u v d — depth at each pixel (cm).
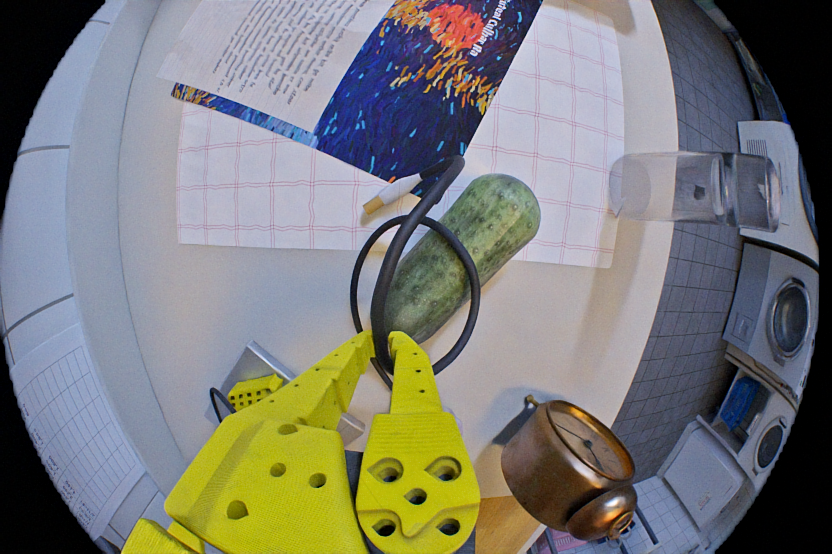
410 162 19.1
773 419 49.8
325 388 8.0
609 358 23.4
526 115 18.1
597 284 21.4
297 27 16.0
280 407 7.0
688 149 92.0
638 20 14.4
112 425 17.8
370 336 11.2
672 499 122.0
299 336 22.7
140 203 19.6
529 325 22.4
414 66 17.1
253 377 22.6
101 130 14.4
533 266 21.1
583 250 20.6
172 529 7.2
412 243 20.6
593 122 17.9
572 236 20.4
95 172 15.3
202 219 20.1
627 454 17.6
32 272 8.8
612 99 17.3
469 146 18.8
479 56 16.8
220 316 22.4
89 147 13.5
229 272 21.3
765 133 53.2
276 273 21.3
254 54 16.5
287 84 17.4
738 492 59.8
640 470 150.5
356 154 18.9
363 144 18.8
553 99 17.6
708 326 117.3
